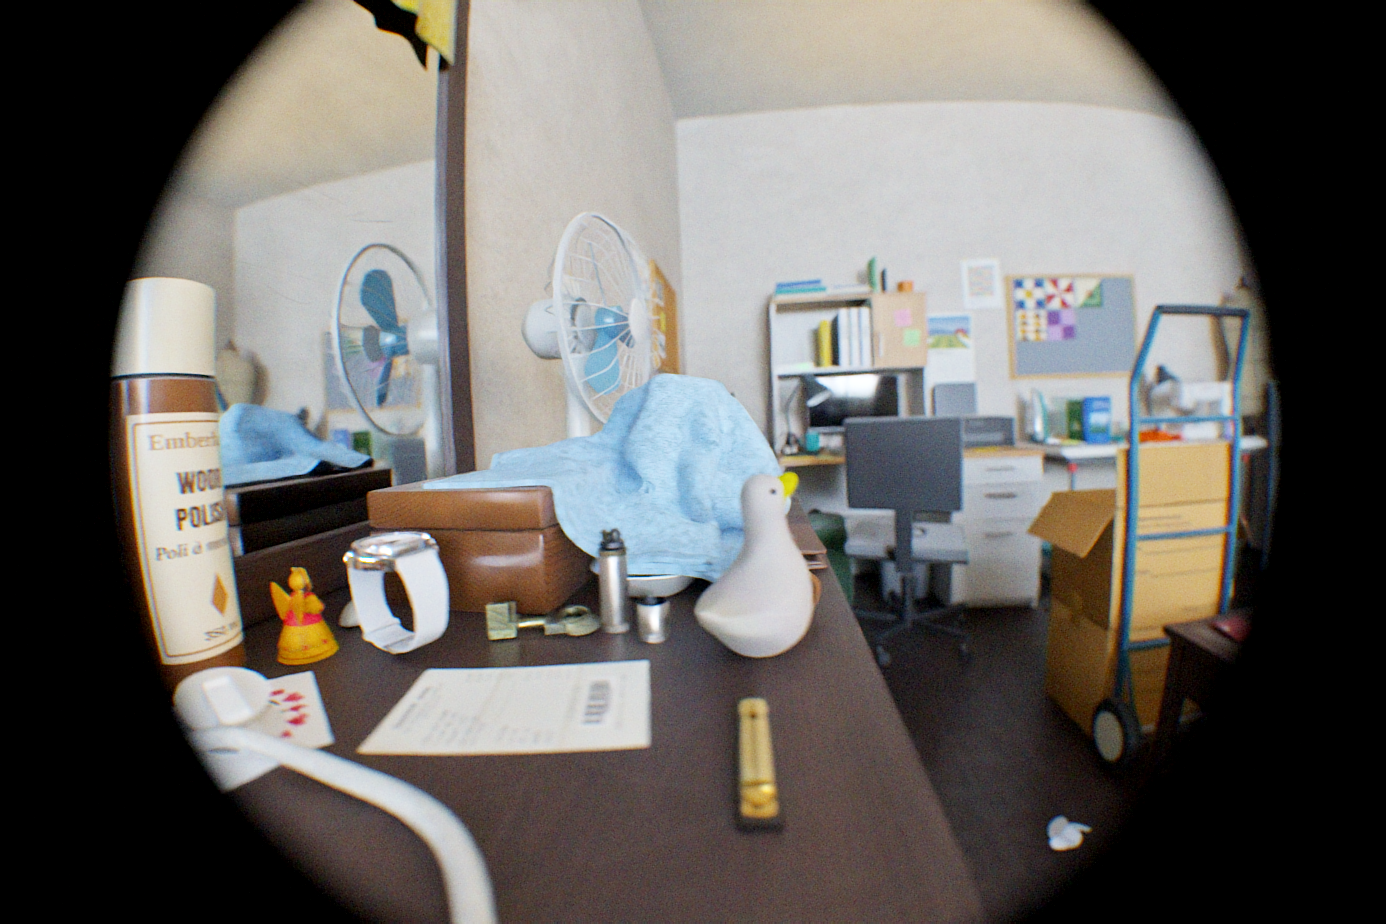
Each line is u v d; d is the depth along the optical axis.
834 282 2.899
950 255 2.807
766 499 0.287
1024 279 2.740
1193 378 2.647
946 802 1.129
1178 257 2.619
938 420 1.659
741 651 0.279
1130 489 1.187
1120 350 2.686
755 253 2.947
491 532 0.362
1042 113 2.683
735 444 0.516
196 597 0.231
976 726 1.421
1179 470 1.187
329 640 0.294
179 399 0.228
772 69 2.490
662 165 2.456
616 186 1.592
